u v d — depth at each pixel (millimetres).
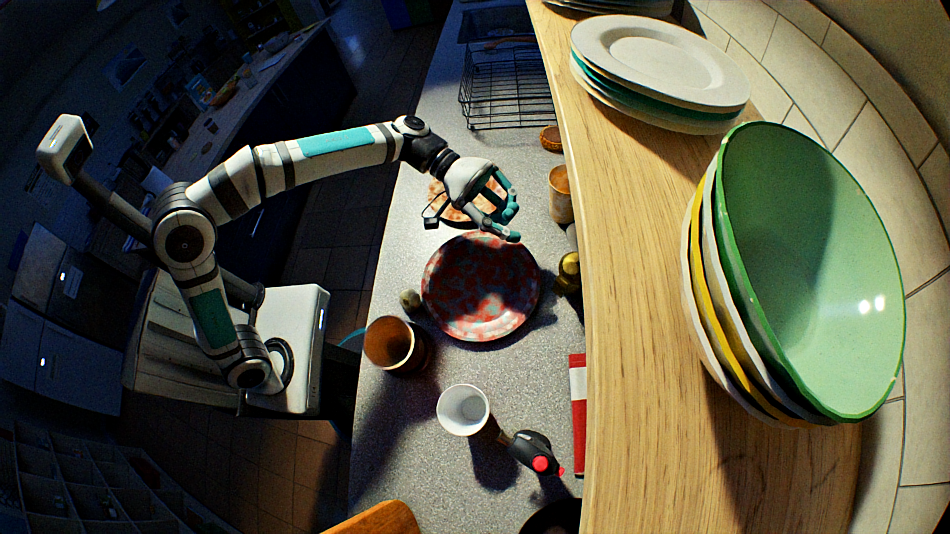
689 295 109
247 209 355
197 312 362
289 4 3083
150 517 767
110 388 1525
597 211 205
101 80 1435
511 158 755
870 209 62
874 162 78
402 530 370
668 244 183
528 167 732
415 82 2644
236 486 1245
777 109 193
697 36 225
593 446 143
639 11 302
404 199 756
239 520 1128
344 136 427
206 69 2832
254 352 505
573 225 523
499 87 912
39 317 775
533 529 380
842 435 79
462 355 560
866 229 66
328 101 2284
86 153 204
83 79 1141
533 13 385
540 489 424
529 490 427
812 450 89
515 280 601
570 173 239
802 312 100
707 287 103
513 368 533
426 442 496
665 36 238
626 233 193
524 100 859
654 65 220
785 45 143
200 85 1522
